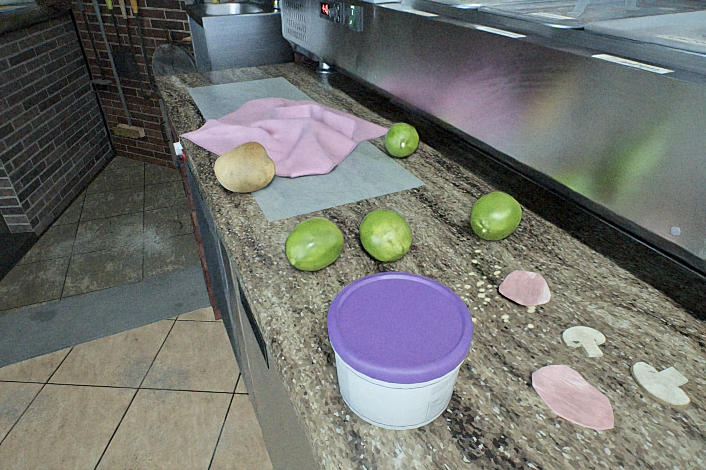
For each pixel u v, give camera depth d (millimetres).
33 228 2122
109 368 1500
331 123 822
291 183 687
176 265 1961
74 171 2488
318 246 477
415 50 715
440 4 691
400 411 330
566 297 474
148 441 1284
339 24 935
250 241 561
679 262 458
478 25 608
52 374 1484
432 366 304
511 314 453
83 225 2231
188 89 1104
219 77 1201
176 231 2185
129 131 2659
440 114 696
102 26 2393
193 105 1006
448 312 351
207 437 1294
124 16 2298
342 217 608
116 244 2094
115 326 1656
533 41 517
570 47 490
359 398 338
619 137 442
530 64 518
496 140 598
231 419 1342
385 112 964
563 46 494
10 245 2033
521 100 543
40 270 1933
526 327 438
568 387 375
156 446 1272
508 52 544
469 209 625
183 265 1961
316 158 721
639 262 524
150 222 2253
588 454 331
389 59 791
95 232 2179
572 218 605
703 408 363
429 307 355
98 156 2766
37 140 2183
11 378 1467
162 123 2547
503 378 388
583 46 494
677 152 397
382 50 806
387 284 379
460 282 494
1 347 1573
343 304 358
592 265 519
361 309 354
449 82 658
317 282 495
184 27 2234
